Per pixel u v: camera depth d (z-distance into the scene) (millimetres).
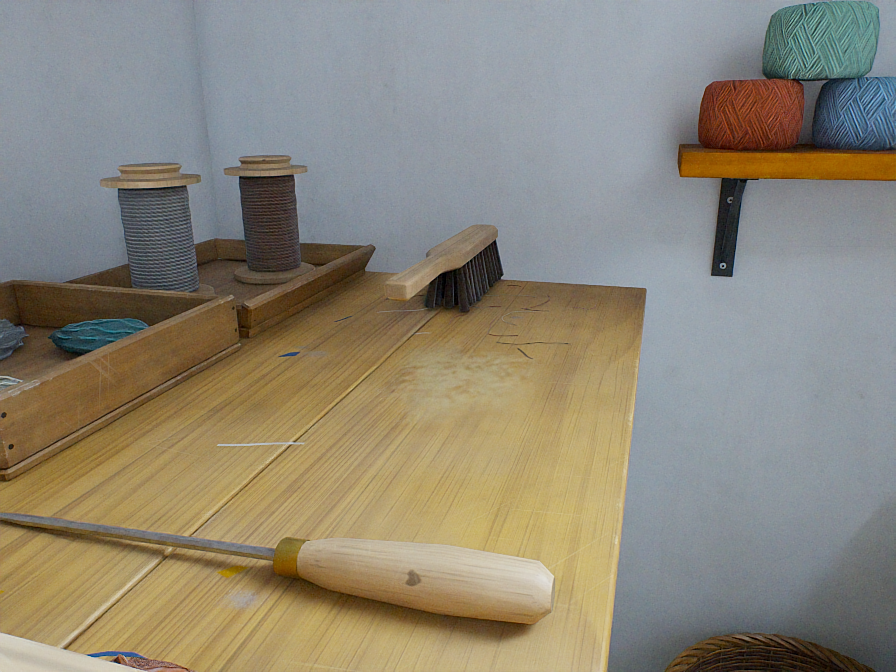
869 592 822
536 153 784
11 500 332
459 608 242
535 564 244
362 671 228
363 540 264
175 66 831
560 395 445
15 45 626
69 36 681
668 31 708
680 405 822
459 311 629
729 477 831
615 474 349
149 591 267
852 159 564
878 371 746
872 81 579
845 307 737
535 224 808
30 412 356
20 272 650
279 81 849
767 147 612
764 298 758
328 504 325
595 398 440
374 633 245
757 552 849
